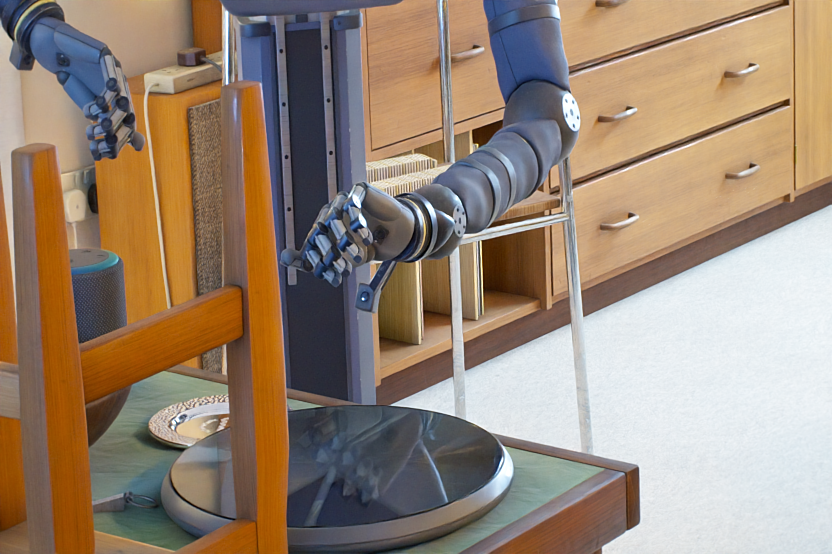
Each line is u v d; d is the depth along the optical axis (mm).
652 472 4452
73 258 2518
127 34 4771
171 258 4590
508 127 2871
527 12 2926
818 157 6021
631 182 5378
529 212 4151
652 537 4155
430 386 4979
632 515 2269
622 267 5422
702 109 5577
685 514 4248
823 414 4707
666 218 5506
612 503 2239
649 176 5433
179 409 2468
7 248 2105
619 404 4821
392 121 4703
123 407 2506
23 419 1737
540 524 2147
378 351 4741
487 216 2749
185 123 4510
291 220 3176
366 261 2589
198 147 4527
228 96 1879
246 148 1883
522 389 4937
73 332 1740
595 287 5413
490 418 4778
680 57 5481
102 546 2088
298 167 3167
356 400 3246
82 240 4734
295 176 3169
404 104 4726
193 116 4508
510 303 5167
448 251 2683
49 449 1731
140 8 4792
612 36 5261
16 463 2138
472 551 2089
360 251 2495
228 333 1892
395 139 4716
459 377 4593
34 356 1720
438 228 2640
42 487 1738
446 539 2122
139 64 4806
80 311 2482
